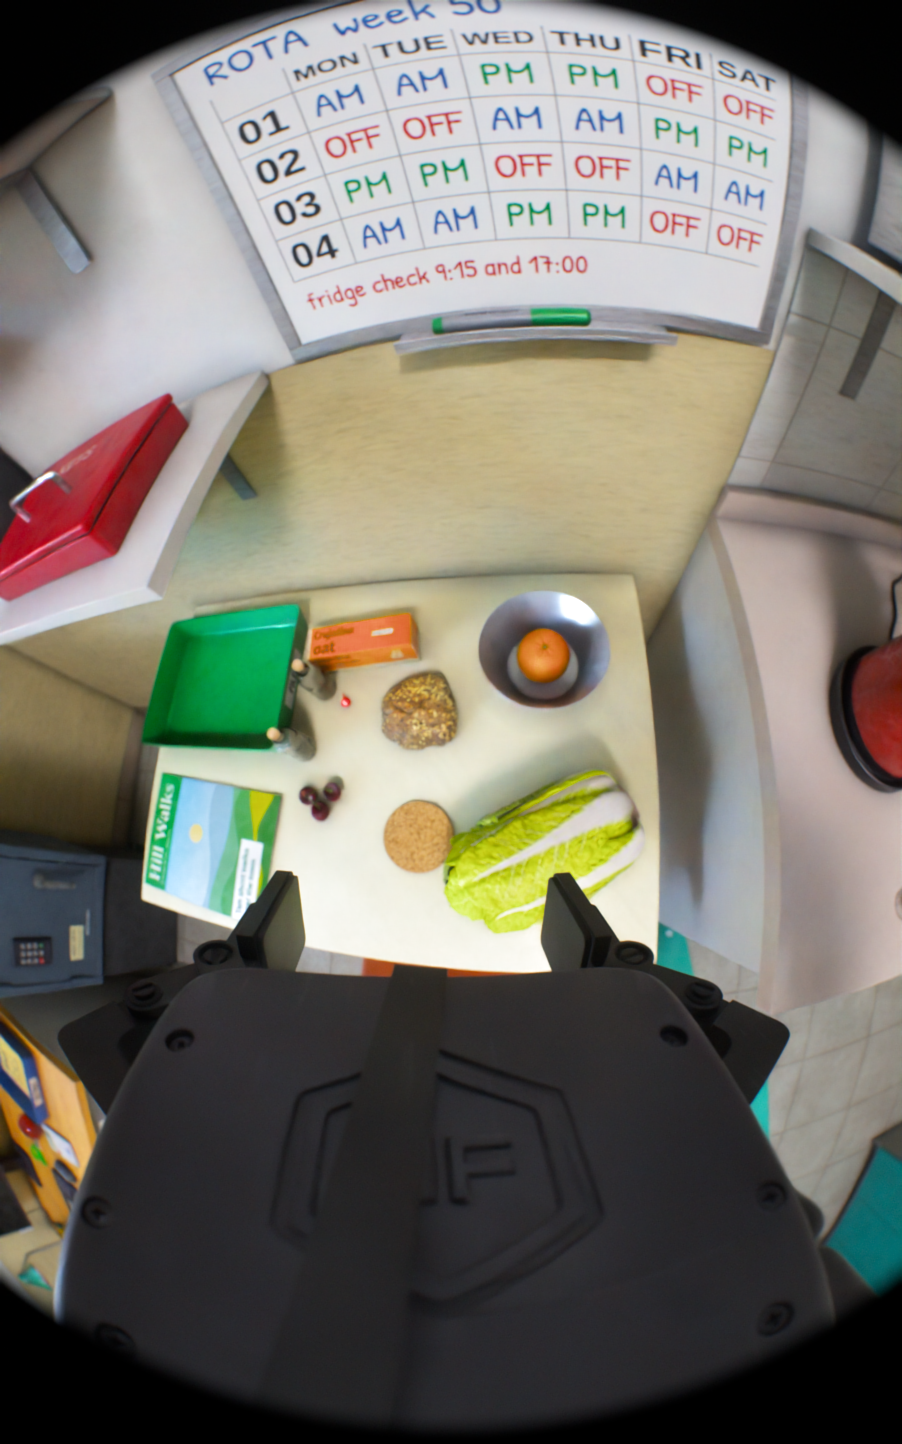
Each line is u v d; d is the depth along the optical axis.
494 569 0.667
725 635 0.483
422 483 0.495
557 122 0.084
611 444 0.408
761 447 0.355
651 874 0.501
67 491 0.244
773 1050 0.058
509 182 0.144
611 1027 0.056
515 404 0.374
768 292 0.176
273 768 0.640
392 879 0.558
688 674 0.626
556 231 0.183
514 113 0.081
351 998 0.063
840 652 0.384
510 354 0.316
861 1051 0.735
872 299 0.125
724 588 0.473
